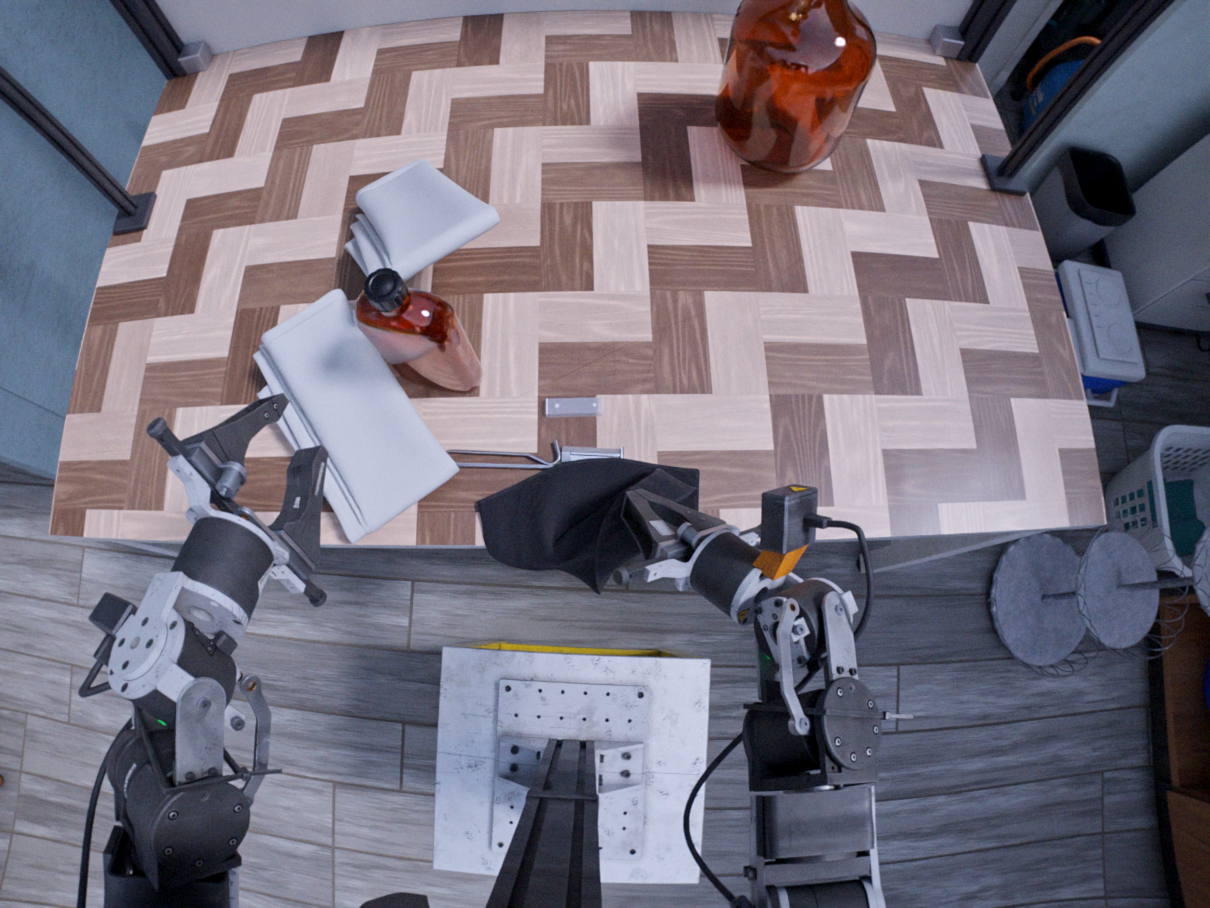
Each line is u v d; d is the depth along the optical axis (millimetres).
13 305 869
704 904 1194
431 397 700
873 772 394
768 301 723
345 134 793
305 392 634
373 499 639
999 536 827
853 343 710
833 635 428
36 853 1201
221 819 309
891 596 1346
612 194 760
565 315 721
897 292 726
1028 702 1274
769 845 370
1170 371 1469
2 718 1279
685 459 680
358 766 1273
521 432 689
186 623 313
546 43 828
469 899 1202
